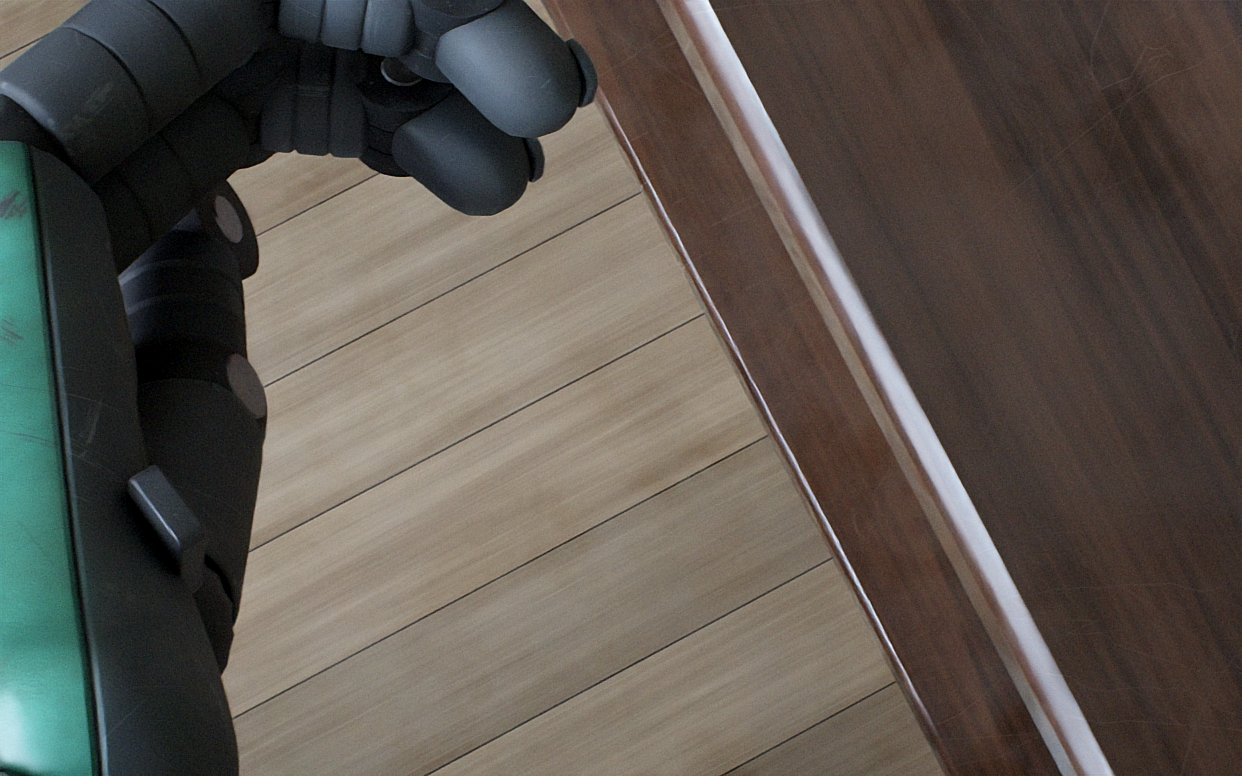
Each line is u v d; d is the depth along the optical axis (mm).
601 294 1414
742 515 1408
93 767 416
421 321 1407
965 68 656
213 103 537
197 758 428
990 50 657
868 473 1234
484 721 1391
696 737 1396
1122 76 658
